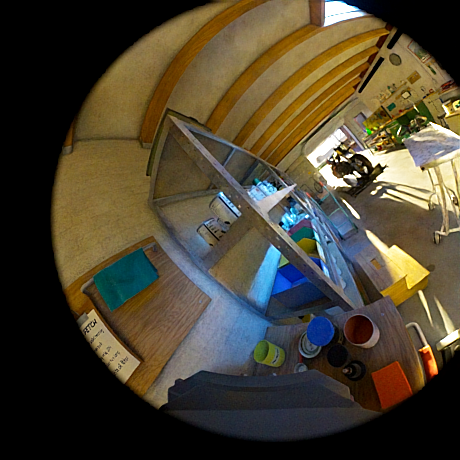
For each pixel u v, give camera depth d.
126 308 0.136
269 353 0.244
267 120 1.574
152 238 0.333
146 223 0.350
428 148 0.309
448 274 0.277
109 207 0.222
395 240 0.929
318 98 1.753
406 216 0.965
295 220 1.615
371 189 2.067
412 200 0.991
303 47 0.530
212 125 0.883
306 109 1.921
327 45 0.526
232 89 0.705
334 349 0.161
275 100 1.120
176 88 0.401
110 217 0.217
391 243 0.953
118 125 0.250
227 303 0.424
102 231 0.172
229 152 0.635
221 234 0.422
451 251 0.326
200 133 0.341
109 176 0.243
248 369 0.253
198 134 0.367
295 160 6.380
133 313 0.145
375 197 1.769
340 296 0.295
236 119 1.142
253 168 1.078
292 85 0.987
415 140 0.459
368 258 0.722
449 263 0.305
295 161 6.403
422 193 0.879
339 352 0.148
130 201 0.319
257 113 1.237
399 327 0.128
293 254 0.275
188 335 0.235
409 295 0.451
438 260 0.410
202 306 0.332
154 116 0.394
